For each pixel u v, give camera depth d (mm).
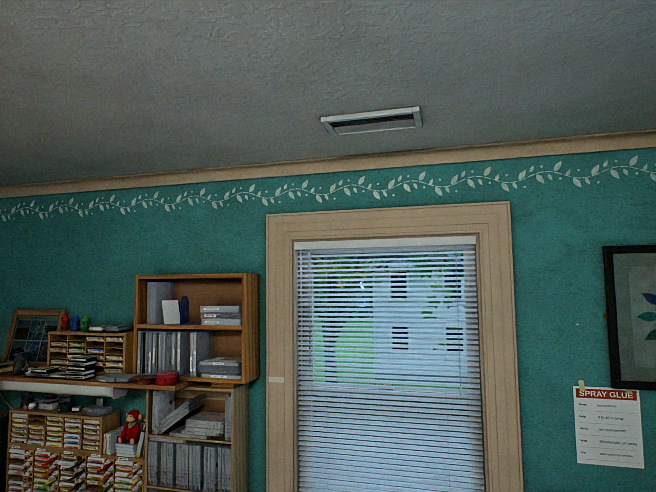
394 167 1961
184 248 2211
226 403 1930
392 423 1905
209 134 1667
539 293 1771
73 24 952
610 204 1729
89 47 1045
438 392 1902
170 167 2134
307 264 2136
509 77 1225
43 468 2168
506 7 910
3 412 2358
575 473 1691
